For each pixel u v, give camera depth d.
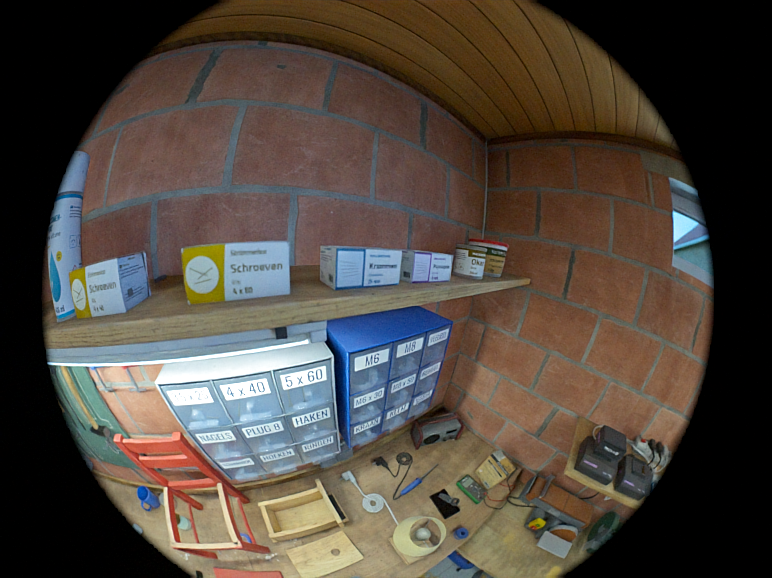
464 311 0.802
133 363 0.082
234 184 0.252
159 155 0.132
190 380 0.172
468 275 0.371
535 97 0.235
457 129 0.493
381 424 0.451
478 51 0.160
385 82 0.312
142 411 0.184
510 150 0.526
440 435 0.739
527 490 0.354
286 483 0.489
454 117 0.470
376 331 0.398
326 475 0.569
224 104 0.168
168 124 0.112
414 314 0.510
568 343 0.458
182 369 0.183
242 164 0.245
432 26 0.116
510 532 0.254
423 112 0.404
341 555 0.228
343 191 0.374
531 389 0.575
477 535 0.299
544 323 0.543
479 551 0.217
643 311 0.204
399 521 0.386
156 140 0.112
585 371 0.389
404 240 0.504
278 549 0.196
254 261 0.147
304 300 0.161
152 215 0.170
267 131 0.244
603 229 0.312
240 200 0.269
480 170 0.617
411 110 0.383
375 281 0.227
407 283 0.264
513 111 0.348
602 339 0.344
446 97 0.391
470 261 0.363
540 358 0.553
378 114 0.345
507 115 0.382
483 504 0.403
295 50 0.168
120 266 0.068
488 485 0.472
